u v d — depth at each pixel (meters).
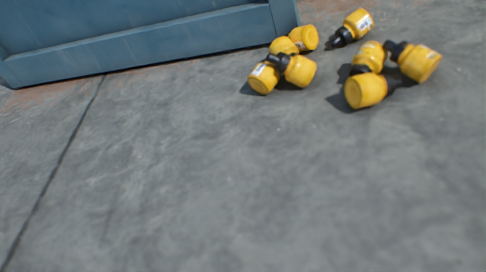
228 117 0.625
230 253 0.420
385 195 0.418
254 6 0.712
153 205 0.517
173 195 0.520
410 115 0.501
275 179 0.486
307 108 0.579
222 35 0.769
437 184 0.409
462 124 0.463
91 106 0.812
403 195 0.411
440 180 0.411
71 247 0.502
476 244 0.348
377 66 0.561
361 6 0.791
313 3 0.877
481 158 0.417
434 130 0.469
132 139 0.661
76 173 0.633
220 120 0.625
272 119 0.585
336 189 0.444
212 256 0.424
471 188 0.393
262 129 0.573
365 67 0.556
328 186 0.451
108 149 0.660
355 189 0.436
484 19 0.621
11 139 0.806
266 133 0.563
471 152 0.427
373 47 0.565
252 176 0.502
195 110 0.672
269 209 0.451
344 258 0.376
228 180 0.510
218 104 0.665
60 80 0.987
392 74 0.581
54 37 0.890
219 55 0.815
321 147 0.505
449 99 0.502
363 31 0.660
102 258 0.471
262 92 0.640
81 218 0.541
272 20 0.724
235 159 0.539
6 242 0.551
